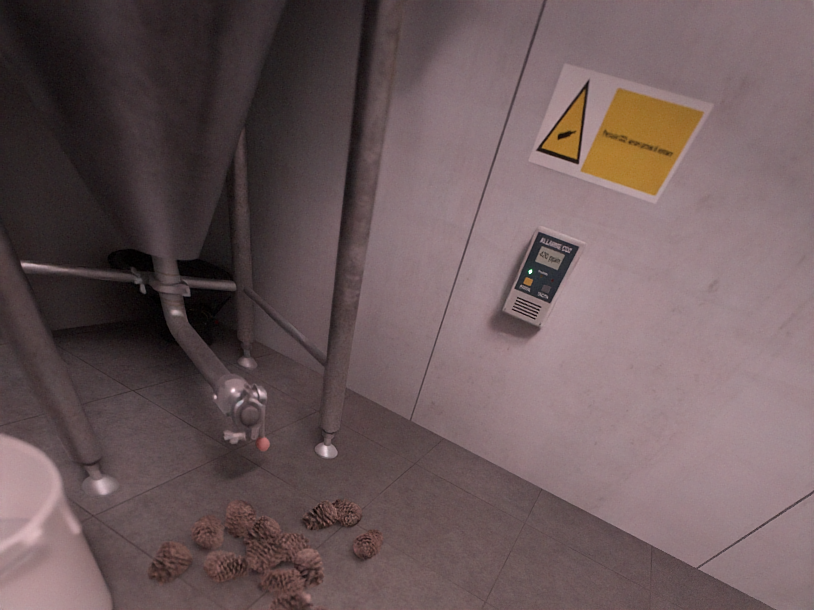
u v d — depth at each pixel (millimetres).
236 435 685
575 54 658
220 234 1216
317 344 1280
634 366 879
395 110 821
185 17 446
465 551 894
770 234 668
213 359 719
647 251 757
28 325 505
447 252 931
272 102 927
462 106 766
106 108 500
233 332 1407
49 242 1003
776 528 929
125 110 503
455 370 1096
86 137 534
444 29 717
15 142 864
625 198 729
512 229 842
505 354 1003
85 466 698
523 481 1182
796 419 794
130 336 1199
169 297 781
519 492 1132
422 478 1057
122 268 1029
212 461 892
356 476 989
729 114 617
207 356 723
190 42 466
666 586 993
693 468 942
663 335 821
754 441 850
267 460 944
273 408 1116
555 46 664
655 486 1011
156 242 670
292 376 1283
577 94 682
